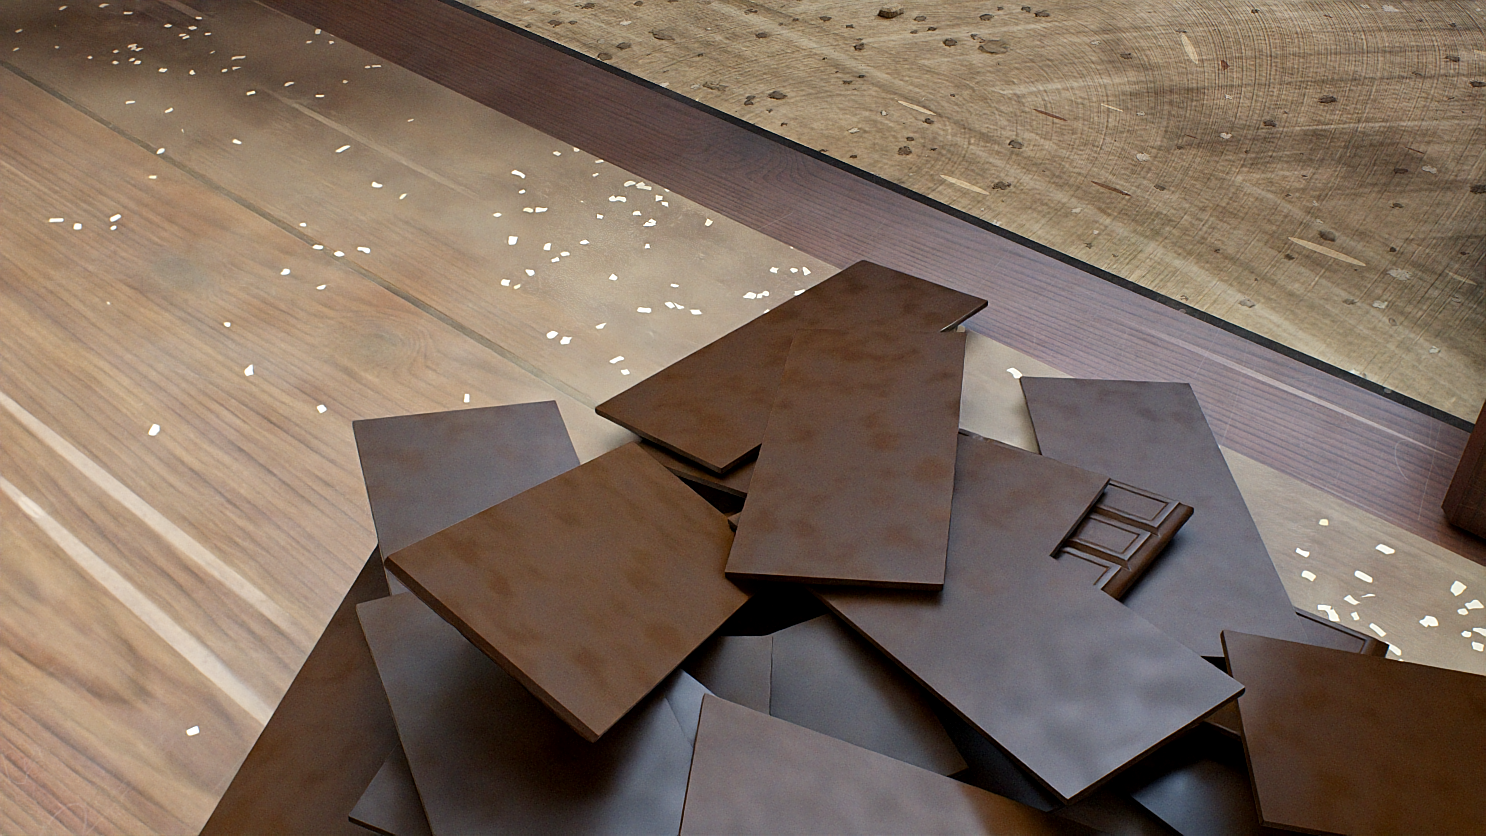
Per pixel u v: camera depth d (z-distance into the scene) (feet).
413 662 1.400
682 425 1.937
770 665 1.537
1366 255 2.336
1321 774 1.481
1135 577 1.687
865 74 2.807
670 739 1.351
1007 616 1.570
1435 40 2.868
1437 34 2.887
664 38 2.932
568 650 1.320
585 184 2.527
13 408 2.108
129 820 1.589
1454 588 1.801
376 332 2.227
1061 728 1.425
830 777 1.350
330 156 2.611
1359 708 1.554
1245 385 2.098
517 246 2.391
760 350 2.095
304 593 1.832
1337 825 1.437
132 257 2.387
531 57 2.876
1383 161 2.543
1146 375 2.119
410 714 1.351
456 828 1.257
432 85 2.799
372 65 2.863
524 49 2.901
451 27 2.978
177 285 2.327
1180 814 1.544
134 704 1.707
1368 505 1.914
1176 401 2.041
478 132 2.665
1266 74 2.779
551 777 1.307
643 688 1.342
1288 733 1.512
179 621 1.801
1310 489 1.938
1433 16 2.944
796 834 1.269
